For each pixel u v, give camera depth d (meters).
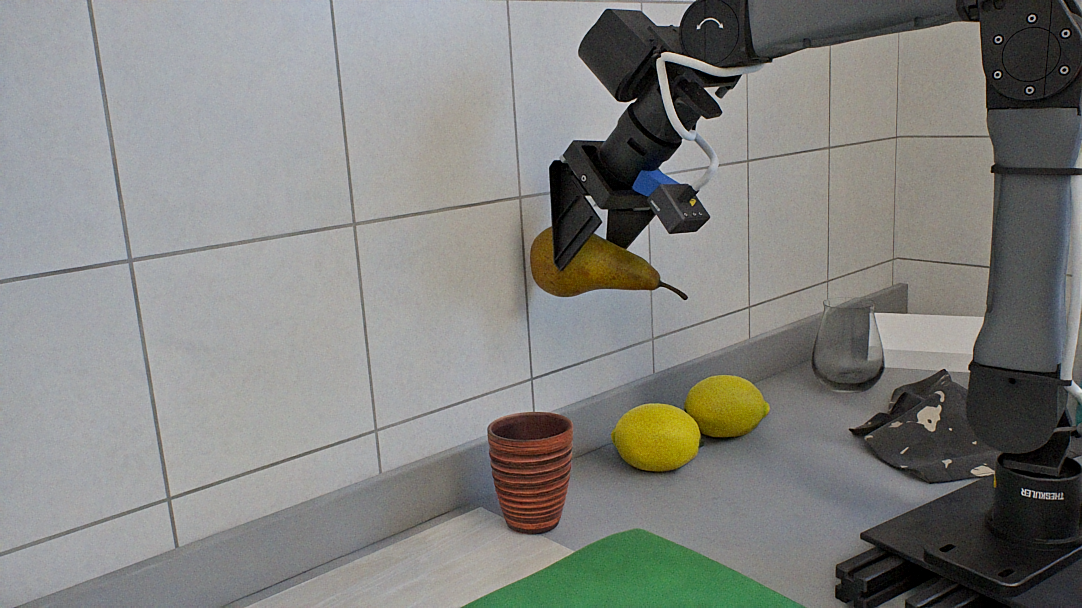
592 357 1.073
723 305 1.228
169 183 0.725
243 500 0.802
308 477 0.843
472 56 0.904
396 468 0.894
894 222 1.510
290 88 0.782
